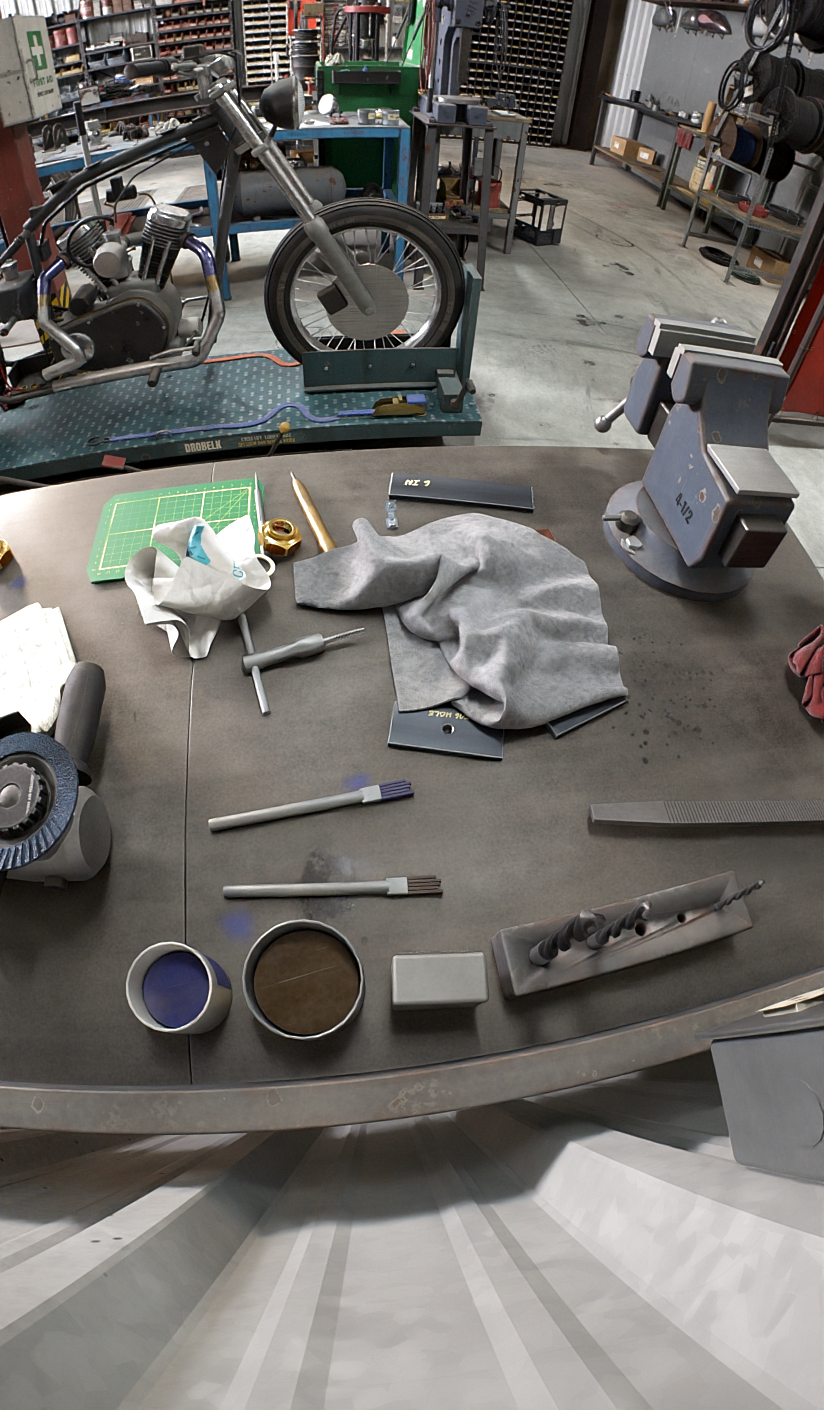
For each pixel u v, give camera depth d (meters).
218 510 0.599
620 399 2.406
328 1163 0.439
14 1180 0.335
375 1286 0.180
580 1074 0.297
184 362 1.667
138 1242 0.171
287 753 0.466
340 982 0.354
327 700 0.493
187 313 2.705
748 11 2.134
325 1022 0.341
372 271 1.621
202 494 0.611
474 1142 0.459
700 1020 0.312
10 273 1.389
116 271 1.333
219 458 2.037
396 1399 0.100
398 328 2.631
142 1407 0.092
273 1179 0.355
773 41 2.139
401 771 0.464
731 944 0.403
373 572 0.511
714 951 0.400
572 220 3.999
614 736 0.489
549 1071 0.298
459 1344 0.128
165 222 1.376
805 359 1.928
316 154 2.739
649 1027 0.311
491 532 0.580
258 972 0.354
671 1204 0.164
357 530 0.527
